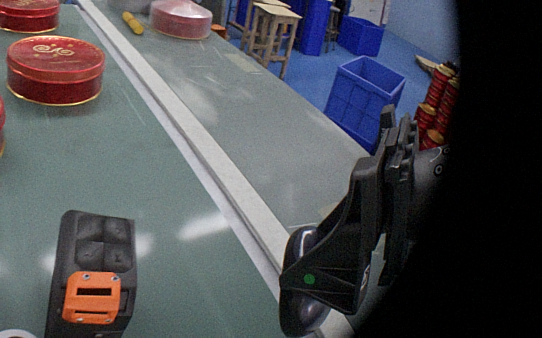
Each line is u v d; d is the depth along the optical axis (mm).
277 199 388
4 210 387
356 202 137
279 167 450
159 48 871
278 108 614
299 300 168
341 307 124
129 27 1006
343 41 3655
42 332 247
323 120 569
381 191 120
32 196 411
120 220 257
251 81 723
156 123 572
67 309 187
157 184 437
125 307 197
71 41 720
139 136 537
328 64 3046
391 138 134
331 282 146
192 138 525
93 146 510
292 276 177
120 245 234
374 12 3951
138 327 251
